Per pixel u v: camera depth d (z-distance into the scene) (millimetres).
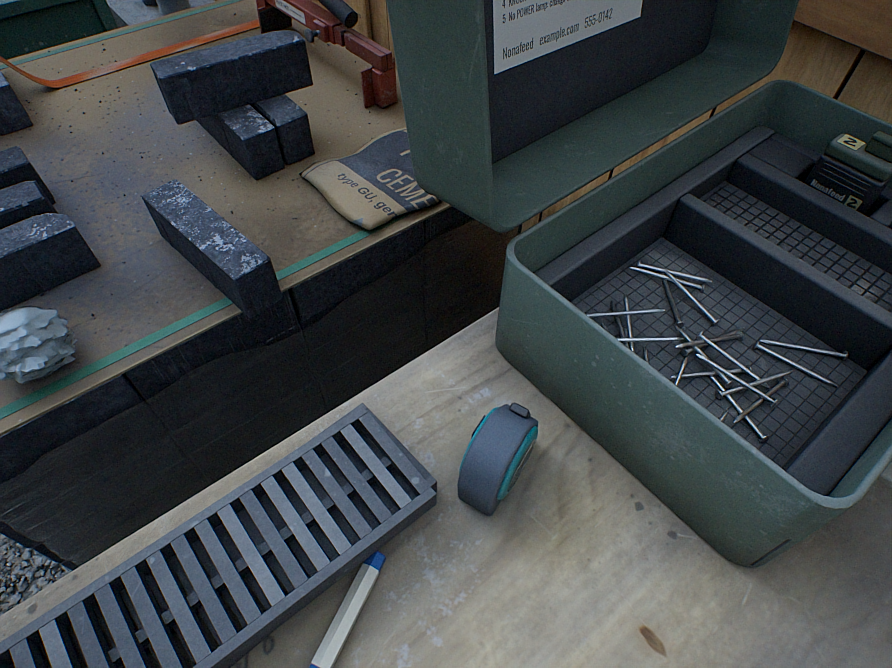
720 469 397
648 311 547
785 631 421
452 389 544
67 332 727
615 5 548
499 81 503
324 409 1110
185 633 378
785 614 428
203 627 418
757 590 438
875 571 447
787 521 374
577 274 552
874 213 591
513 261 465
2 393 724
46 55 1229
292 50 955
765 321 572
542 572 444
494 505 452
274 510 450
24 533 820
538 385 536
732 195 651
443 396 539
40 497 796
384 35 1414
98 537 928
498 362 563
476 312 1246
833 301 528
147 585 405
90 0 1396
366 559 438
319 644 413
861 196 591
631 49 597
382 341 1085
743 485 387
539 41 509
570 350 465
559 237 527
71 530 877
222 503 431
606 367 438
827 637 419
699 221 596
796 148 656
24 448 725
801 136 659
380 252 915
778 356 539
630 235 579
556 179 521
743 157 644
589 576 443
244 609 388
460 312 1201
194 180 982
